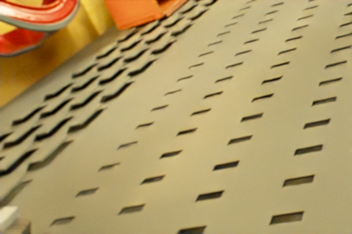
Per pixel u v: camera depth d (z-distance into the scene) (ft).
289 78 1.218
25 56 2.201
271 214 0.769
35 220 1.034
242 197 0.838
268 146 0.959
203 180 0.933
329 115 0.981
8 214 0.683
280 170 0.869
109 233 0.887
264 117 1.077
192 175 0.965
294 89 1.150
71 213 1.005
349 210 0.713
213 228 0.790
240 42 1.630
